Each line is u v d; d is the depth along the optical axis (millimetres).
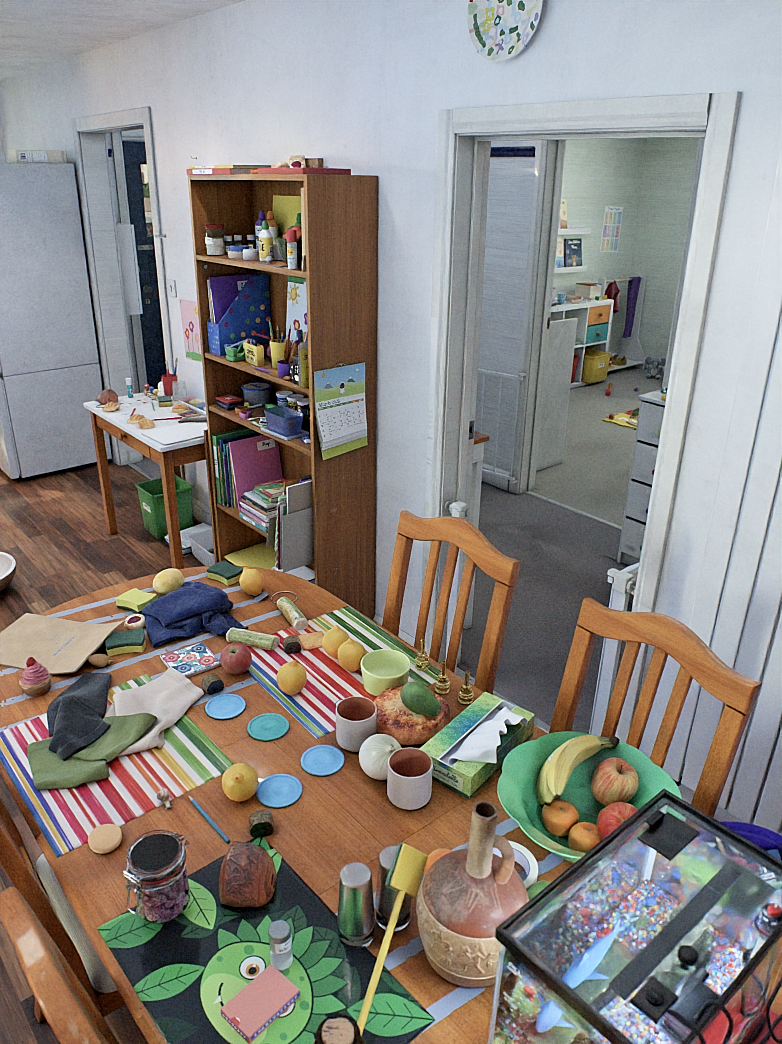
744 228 1669
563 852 1152
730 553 1814
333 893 1197
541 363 4441
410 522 1965
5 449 4652
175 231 3687
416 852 1090
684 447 1924
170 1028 993
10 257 4314
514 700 2860
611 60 1798
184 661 1754
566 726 1645
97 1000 1348
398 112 2371
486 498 4659
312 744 1517
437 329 2464
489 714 1561
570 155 6710
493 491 4765
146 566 3792
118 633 1821
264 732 1542
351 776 1437
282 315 3130
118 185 5007
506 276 4366
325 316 2554
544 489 4808
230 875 1166
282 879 1219
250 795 1356
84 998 1002
